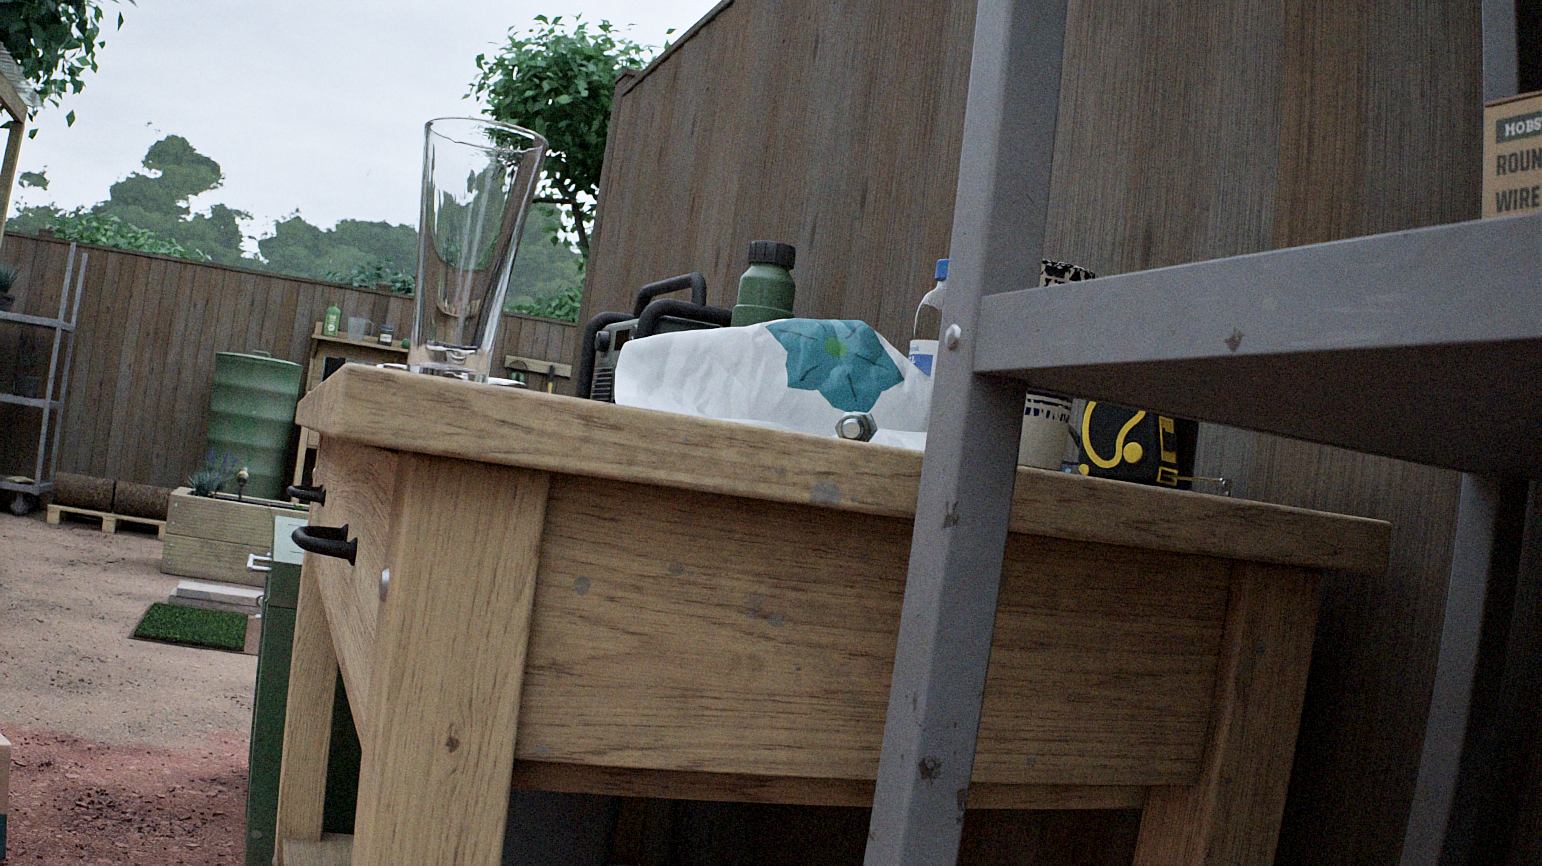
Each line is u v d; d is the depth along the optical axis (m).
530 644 0.656
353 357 8.575
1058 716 0.764
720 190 2.401
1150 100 1.181
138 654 4.028
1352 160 0.926
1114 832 1.069
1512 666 0.723
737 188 2.309
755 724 0.697
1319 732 0.871
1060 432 0.747
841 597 0.714
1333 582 0.885
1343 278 0.361
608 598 0.670
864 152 1.807
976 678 0.565
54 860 2.045
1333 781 0.850
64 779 2.529
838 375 0.987
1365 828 0.813
